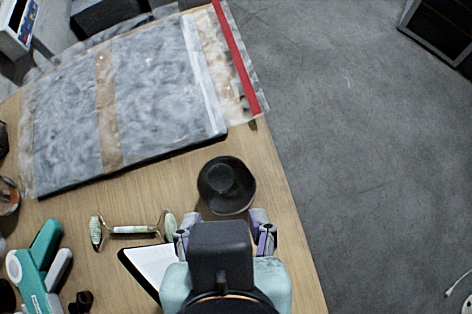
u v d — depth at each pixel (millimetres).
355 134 1306
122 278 372
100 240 388
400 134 1295
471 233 1131
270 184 401
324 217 1214
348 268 1147
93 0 1086
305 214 1223
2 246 377
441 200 1195
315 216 1218
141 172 413
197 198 400
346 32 1467
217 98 439
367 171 1257
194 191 403
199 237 96
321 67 1408
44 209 404
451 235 1142
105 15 1177
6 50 567
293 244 377
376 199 1221
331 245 1180
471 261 1089
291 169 1277
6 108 469
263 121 425
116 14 1206
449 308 1034
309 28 1480
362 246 1169
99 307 359
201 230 102
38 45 737
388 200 1216
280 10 1524
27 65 750
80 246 386
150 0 1214
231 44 441
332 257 1166
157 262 249
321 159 1283
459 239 1131
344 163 1272
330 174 1263
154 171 413
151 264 233
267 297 97
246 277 91
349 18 1497
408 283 1102
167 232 371
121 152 411
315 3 1534
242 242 91
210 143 420
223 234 98
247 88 418
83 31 1313
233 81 445
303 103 1358
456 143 1267
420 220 1178
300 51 1438
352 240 1180
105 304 361
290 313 103
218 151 416
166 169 413
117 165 406
